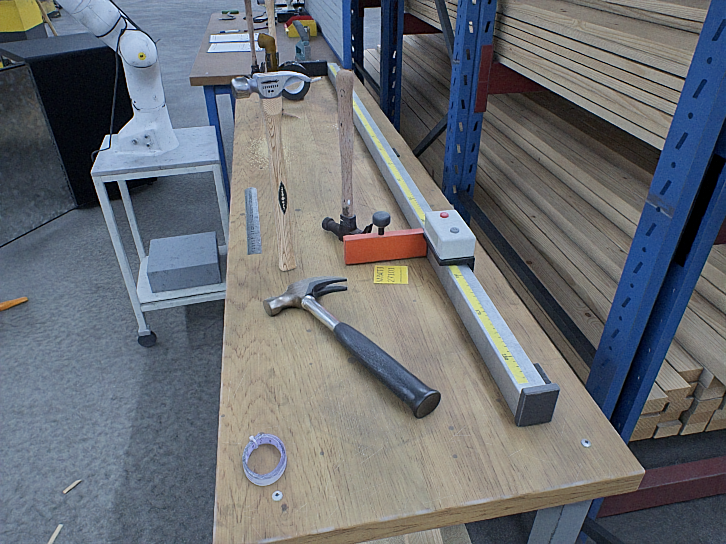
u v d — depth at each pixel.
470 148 1.796
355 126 1.659
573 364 1.543
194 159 1.793
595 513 1.311
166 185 3.450
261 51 2.636
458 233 0.887
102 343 2.152
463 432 0.662
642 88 1.044
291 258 0.960
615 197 1.872
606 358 1.040
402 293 0.911
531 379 0.676
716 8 0.705
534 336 0.815
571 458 0.629
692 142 0.770
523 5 1.465
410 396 0.674
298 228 1.106
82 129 2.928
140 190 3.387
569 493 0.608
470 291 0.837
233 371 0.754
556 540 0.726
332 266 0.983
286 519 0.566
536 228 1.964
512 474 0.611
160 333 2.203
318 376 0.745
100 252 2.749
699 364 1.359
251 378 0.742
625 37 1.073
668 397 1.302
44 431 1.780
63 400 1.896
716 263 1.492
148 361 2.063
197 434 1.767
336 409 0.694
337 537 0.567
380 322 0.845
